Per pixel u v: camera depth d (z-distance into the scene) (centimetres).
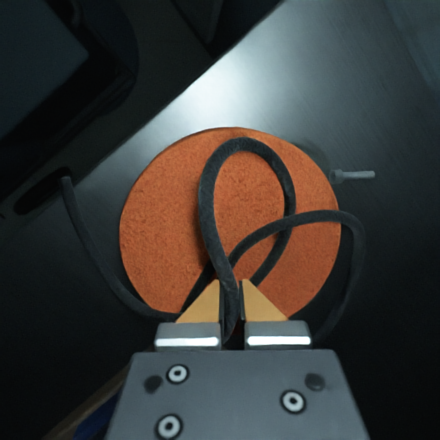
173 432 9.5
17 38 78.4
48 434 29.1
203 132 20.2
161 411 10.1
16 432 29.3
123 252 22.0
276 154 19.8
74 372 28.0
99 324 26.8
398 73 22.6
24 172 88.2
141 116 106.8
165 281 22.9
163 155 20.2
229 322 17.1
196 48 102.1
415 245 26.8
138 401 10.4
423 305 28.7
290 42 21.5
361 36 21.7
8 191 91.6
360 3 21.1
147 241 21.9
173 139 22.7
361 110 23.2
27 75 80.7
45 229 24.0
